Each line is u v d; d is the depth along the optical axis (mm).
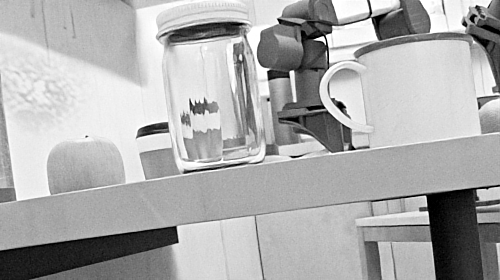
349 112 2899
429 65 532
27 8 989
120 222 449
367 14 1391
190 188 440
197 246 1717
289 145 2348
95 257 1058
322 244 2388
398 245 2350
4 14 923
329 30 1301
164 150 1068
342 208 2366
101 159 735
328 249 2387
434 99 534
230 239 2053
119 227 450
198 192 440
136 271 1310
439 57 533
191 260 1656
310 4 1285
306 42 1299
